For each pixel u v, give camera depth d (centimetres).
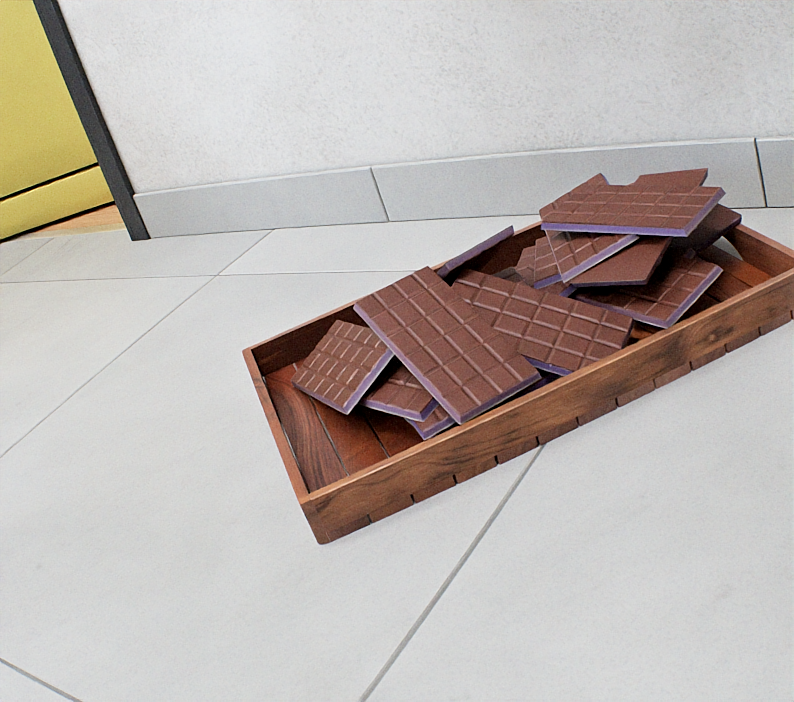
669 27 90.2
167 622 68.4
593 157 102.5
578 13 94.6
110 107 140.0
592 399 73.1
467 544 66.2
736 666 49.5
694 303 81.7
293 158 126.5
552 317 78.6
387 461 70.4
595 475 68.1
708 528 59.7
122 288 134.8
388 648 59.8
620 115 98.7
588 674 52.8
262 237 133.7
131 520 81.9
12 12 160.3
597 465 69.0
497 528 66.6
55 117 169.6
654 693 50.0
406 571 65.7
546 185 107.7
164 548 76.7
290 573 69.3
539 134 105.3
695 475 64.5
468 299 80.6
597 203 86.2
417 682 56.5
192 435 91.6
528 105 103.9
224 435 89.7
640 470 66.9
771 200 93.8
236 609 67.5
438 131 112.2
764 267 82.0
